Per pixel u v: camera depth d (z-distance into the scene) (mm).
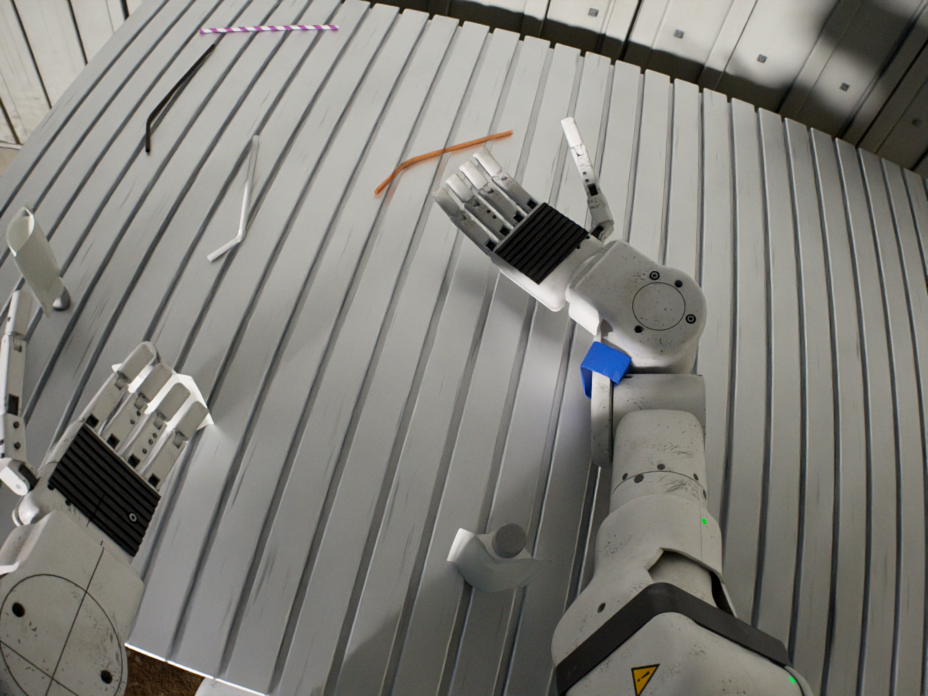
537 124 853
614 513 498
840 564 627
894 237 861
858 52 925
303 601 559
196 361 647
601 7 988
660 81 934
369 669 539
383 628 556
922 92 944
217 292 686
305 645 541
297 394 645
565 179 813
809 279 795
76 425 413
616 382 586
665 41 1015
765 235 834
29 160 740
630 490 507
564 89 894
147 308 666
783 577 616
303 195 770
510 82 904
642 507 477
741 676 336
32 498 351
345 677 533
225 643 533
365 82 854
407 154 817
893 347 767
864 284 807
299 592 572
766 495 660
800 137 927
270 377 662
